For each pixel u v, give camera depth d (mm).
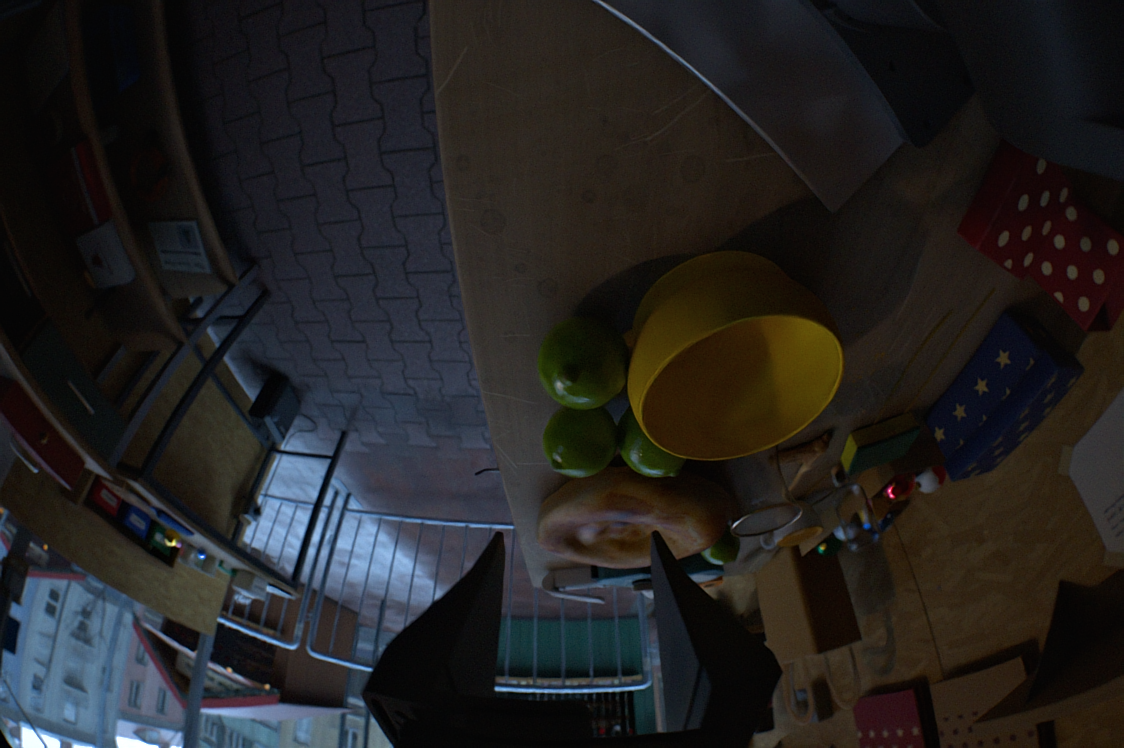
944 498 424
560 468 261
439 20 124
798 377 242
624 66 144
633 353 208
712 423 267
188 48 528
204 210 791
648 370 190
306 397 1591
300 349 1384
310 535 1368
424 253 1142
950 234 195
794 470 396
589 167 178
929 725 296
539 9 125
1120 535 127
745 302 167
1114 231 104
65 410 340
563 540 405
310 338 1348
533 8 124
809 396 231
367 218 1041
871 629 514
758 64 134
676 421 262
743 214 196
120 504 641
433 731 66
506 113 157
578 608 4647
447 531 2649
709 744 63
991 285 223
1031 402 205
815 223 198
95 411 433
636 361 201
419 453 1909
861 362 280
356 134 861
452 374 1514
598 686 1576
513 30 131
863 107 142
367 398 1603
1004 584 277
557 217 196
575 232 202
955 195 175
